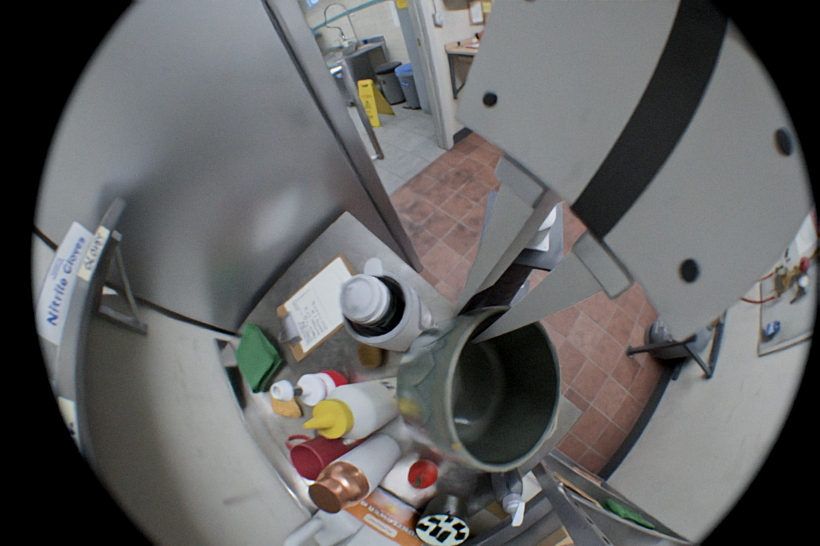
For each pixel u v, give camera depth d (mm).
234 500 134
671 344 586
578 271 73
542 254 493
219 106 218
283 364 439
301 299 500
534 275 1296
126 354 131
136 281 206
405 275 480
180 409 195
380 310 257
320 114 390
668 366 764
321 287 503
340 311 467
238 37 149
